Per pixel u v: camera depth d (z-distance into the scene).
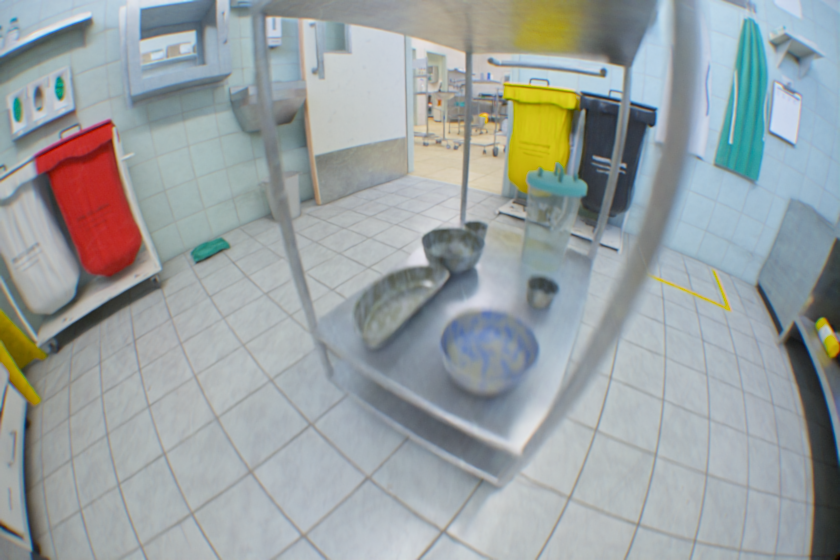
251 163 1.602
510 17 0.303
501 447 0.327
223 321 0.941
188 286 1.129
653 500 0.361
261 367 0.777
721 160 0.897
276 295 1.080
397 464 0.550
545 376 0.410
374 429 0.628
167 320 0.924
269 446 0.565
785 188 0.636
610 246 1.383
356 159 2.009
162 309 0.979
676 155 0.104
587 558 0.302
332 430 0.621
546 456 0.535
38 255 0.515
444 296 0.594
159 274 1.221
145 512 0.320
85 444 0.390
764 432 0.334
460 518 0.435
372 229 1.567
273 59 1.399
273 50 1.367
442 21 0.357
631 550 0.280
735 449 0.356
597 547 0.316
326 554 0.361
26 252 0.459
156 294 1.069
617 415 0.588
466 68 0.663
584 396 0.661
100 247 0.785
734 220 0.981
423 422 0.502
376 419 0.652
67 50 0.408
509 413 0.362
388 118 2.094
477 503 0.461
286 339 0.882
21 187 0.379
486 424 0.350
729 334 0.726
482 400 0.384
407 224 1.613
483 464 0.420
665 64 0.916
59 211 0.709
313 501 0.462
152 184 1.140
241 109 1.280
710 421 0.470
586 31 0.288
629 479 0.430
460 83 7.629
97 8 0.414
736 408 0.461
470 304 0.570
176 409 0.604
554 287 0.560
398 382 0.418
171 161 1.187
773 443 0.283
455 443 0.460
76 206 0.645
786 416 0.315
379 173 2.245
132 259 0.968
